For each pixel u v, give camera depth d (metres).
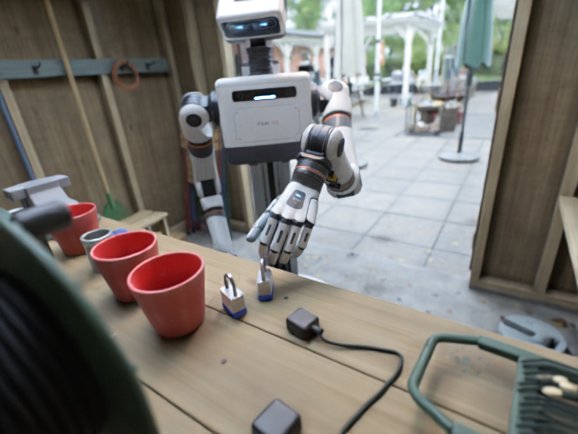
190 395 0.392
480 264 1.809
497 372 0.389
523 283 1.787
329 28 9.636
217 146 2.439
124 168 2.401
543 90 1.443
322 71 17.304
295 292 0.561
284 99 0.994
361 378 0.396
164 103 2.620
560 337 1.446
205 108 1.013
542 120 1.484
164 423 0.363
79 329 0.204
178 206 2.900
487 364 0.400
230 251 1.241
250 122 1.010
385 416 0.351
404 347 0.434
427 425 0.339
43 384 0.201
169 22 2.447
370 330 0.467
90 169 2.230
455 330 0.455
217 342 0.468
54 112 2.001
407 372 0.399
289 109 1.007
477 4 3.587
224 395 0.389
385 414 0.353
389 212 2.967
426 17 9.208
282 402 0.348
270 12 0.878
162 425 0.361
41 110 1.944
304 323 0.456
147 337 0.488
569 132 1.449
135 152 2.481
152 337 0.488
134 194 2.463
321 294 0.551
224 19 0.905
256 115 1.003
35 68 1.800
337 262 2.254
